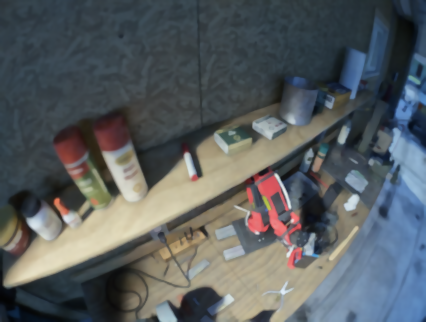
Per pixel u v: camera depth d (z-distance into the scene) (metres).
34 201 0.272
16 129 0.275
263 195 0.665
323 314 1.135
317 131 0.627
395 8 1.185
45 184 0.389
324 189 1.126
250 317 0.613
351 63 0.773
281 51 0.633
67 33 0.257
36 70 0.253
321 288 1.335
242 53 0.548
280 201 0.663
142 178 0.406
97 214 0.379
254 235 0.831
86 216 0.372
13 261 0.235
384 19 1.085
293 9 0.539
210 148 0.553
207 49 0.477
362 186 1.104
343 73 0.848
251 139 0.536
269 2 0.476
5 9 0.124
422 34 1.147
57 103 0.324
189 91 0.526
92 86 0.360
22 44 0.200
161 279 0.744
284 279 0.735
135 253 0.771
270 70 0.659
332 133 1.461
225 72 0.556
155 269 0.779
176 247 0.847
